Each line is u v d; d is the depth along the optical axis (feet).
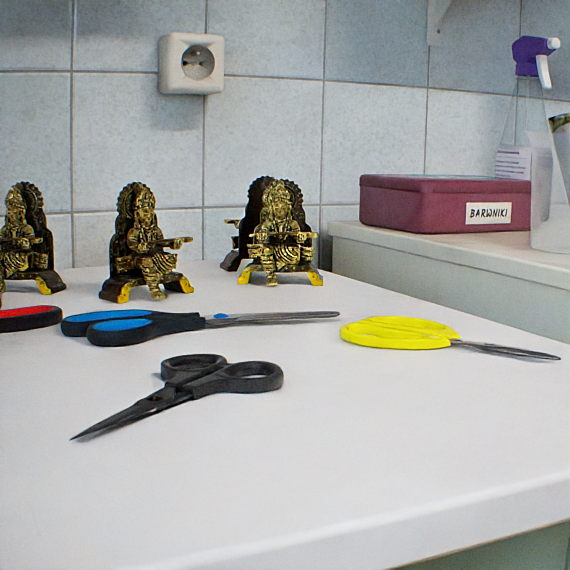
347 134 3.488
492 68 3.784
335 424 1.422
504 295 2.627
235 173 3.277
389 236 3.085
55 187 2.930
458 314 2.354
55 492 1.101
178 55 2.902
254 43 3.186
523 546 1.412
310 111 3.378
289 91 3.310
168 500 1.098
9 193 2.428
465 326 2.206
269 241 2.729
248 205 2.918
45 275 2.475
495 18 3.730
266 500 1.114
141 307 2.311
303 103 3.354
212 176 3.232
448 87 3.687
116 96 2.965
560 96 4.027
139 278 2.387
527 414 1.507
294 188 2.733
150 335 1.934
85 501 1.080
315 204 3.489
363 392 1.606
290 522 1.053
